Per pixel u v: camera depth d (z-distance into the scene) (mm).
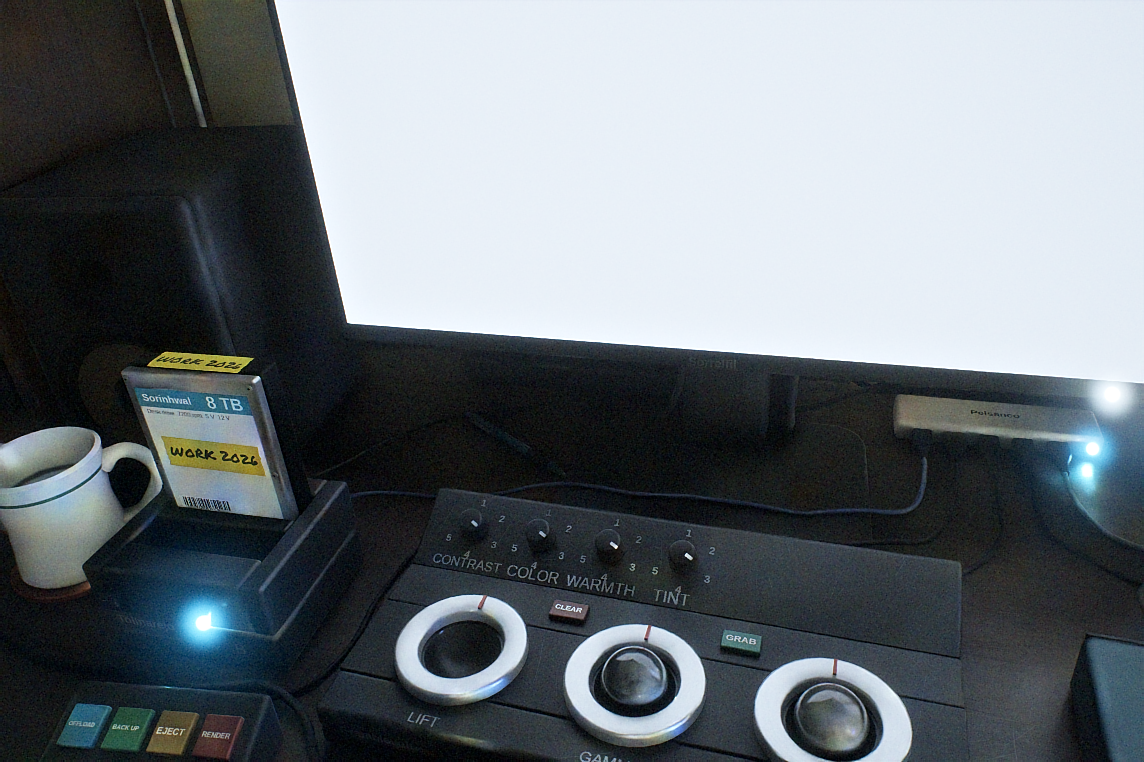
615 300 634
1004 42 483
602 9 535
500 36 561
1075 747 495
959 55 493
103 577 572
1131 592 592
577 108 570
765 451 735
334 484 630
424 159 620
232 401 557
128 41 829
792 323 603
